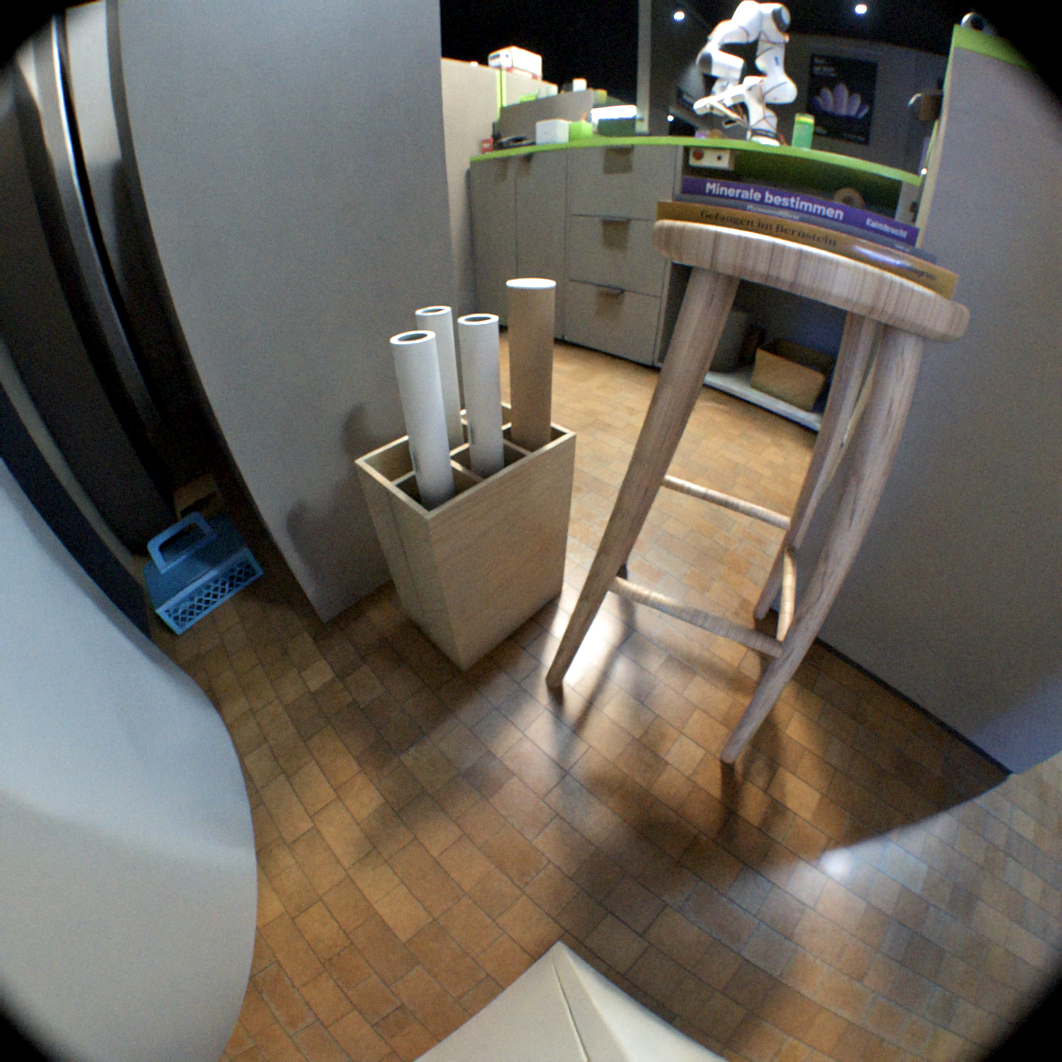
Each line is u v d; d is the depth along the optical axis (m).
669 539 0.878
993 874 0.272
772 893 0.374
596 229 1.410
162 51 0.135
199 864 0.306
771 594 0.651
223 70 0.191
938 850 0.343
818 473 0.453
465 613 0.567
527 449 0.534
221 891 0.317
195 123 0.213
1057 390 0.207
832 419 0.396
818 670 0.621
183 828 0.311
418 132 0.381
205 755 0.432
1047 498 0.260
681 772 0.522
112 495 0.776
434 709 0.609
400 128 0.363
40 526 0.294
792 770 0.500
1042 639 0.303
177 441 1.346
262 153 0.283
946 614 0.433
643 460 0.361
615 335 1.658
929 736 0.486
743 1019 0.255
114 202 0.882
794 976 0.282
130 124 0.168
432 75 0.333
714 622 0.422
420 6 0.251
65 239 0.530
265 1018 0.251
